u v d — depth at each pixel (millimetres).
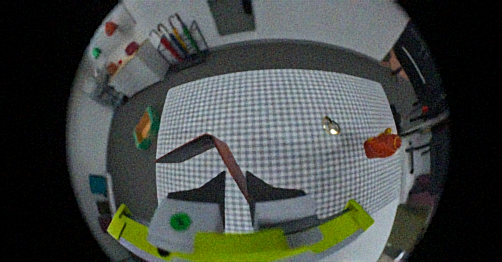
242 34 1343
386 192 178
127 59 796
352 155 219
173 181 237
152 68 1200
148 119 1338
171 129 270
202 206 56
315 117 246
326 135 235
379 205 173
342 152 223
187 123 269
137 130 1242
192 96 287
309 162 226
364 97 248
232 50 1520
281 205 63
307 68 1333
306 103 255
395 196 165
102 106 1144
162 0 382
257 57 1433
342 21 863
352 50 1336
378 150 163
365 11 468
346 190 202
